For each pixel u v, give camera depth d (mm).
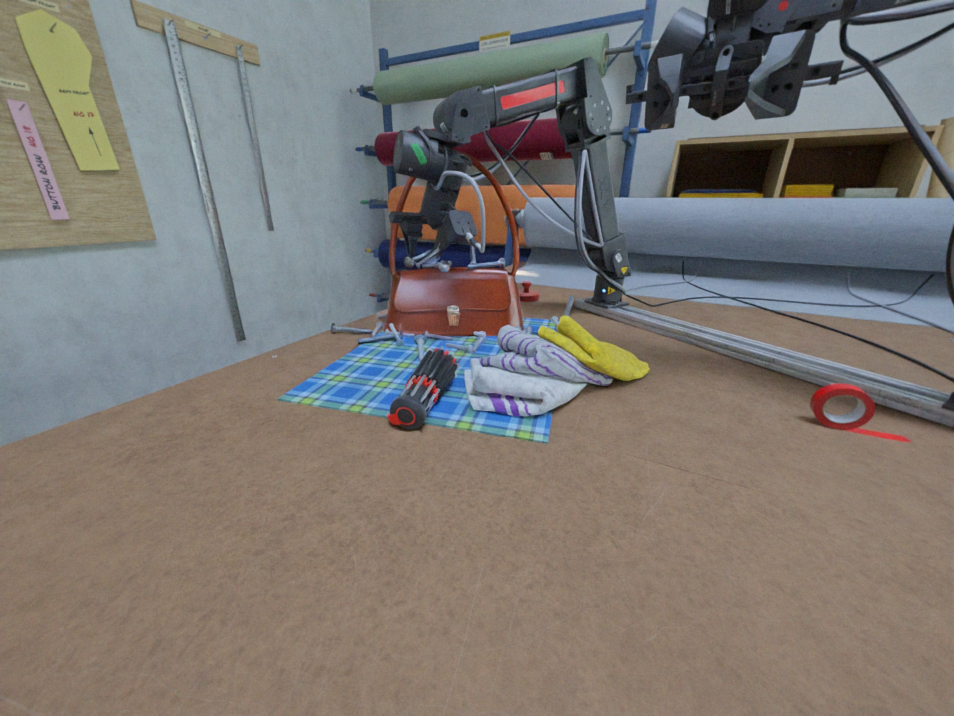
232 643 220
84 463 367
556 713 191
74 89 1483
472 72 2102
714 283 1195
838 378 517
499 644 220
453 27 2489
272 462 370
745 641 223
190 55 1831
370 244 3112
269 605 240
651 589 252
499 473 357
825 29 1757
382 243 2784
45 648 217
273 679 203
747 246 1121
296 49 2286
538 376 470
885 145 1778
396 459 375
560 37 2236
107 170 1618
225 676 205
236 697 196
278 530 294
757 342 640
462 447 394
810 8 368
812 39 312
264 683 202
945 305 961
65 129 1479
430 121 2761
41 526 297
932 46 1635
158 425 428
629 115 2199
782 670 210
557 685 202
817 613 239
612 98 2211
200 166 1914
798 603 245
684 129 2104
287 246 2454
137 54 1664
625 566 268
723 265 1235
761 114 339
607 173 729
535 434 412
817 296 1043
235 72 2015
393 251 710
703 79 374
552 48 1900
